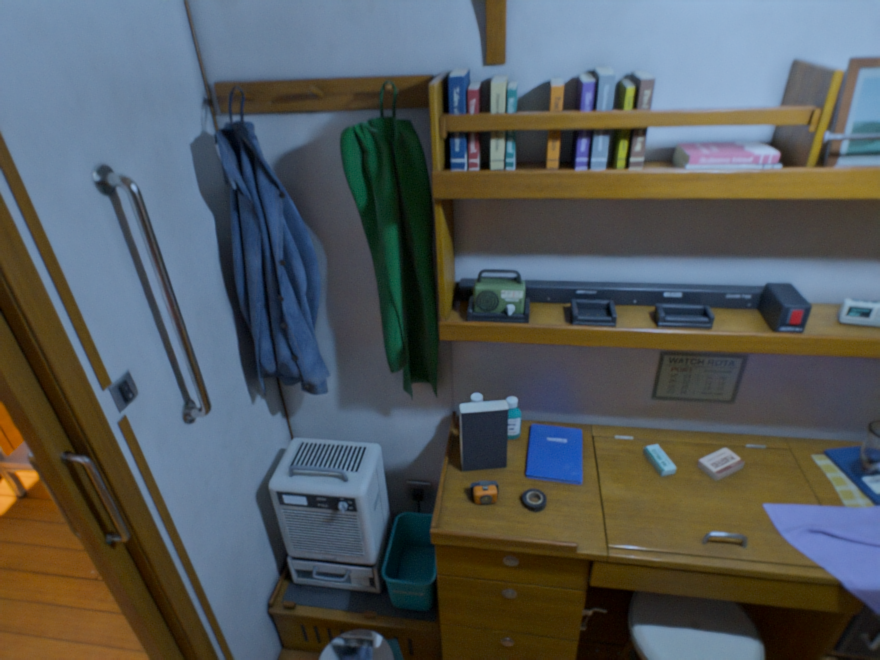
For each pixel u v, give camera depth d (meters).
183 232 1.256
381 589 1.801
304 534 1.674
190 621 1.330
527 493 1.421
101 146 1.003
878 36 1.065
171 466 1.247
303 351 1.497
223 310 1.438
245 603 1.625
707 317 1.282
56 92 0.903
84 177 0.968
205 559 1.402
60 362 0.921
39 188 0.879
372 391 1.743
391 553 1.760
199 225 1.317
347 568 1.737
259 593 1.714
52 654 1.923
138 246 1.111
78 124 0.950
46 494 2.570
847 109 1.045
